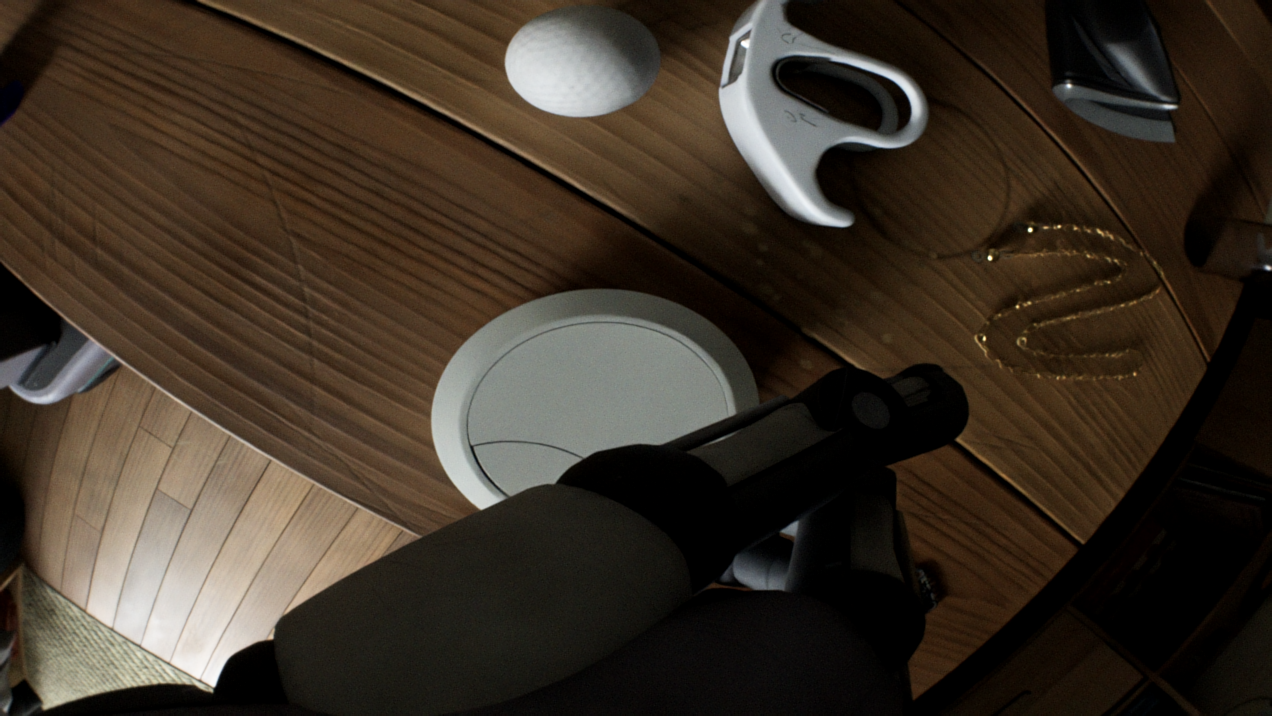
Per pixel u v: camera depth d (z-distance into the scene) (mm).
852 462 70
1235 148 235
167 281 188
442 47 180
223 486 958
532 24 153
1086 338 249
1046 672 1118
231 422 207
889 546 71
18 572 903
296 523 997
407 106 185
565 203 203
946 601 283
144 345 193
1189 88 218
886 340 232
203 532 976
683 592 51
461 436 192
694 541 56
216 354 199
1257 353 1047
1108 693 893
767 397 232
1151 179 230
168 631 1030
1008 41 201
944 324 235
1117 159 224
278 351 203
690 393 198
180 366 198
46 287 177
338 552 1023
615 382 194
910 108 207
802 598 53
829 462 68
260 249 191
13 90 140
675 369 195
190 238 185
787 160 183
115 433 897
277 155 182
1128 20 141
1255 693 713
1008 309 237
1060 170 222
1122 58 161
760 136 180
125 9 145
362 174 190
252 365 203
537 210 202
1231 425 1048
